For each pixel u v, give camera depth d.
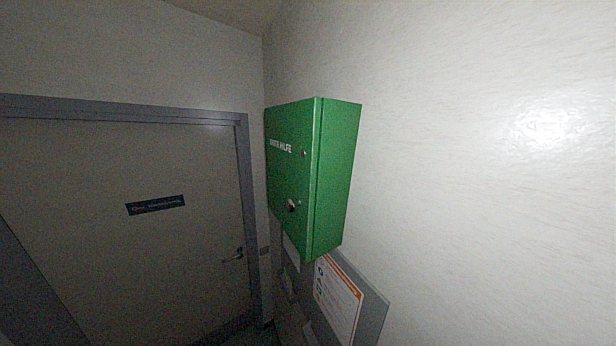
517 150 0.165
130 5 0.553
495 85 0.172
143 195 0.804
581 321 0.146
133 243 0.839
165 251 0.936
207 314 1.231
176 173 0.856
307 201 0.326
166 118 0.685
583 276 0.142
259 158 0.986
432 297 0.255
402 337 0.313
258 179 1.024
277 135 0.431
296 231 0.400
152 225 0.863
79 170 0.663
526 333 0.175
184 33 0.646
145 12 0.575
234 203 1.091
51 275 0.705
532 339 0.172
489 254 0.193
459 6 0.188
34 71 0.489
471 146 0.194
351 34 0.327
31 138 0.578
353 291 0.406
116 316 0.892
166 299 1.021
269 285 1.380
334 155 0.320
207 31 0.683
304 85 0.509
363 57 0.309
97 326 0.855
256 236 1.138
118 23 0.549
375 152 0.313
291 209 0.337
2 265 0.571
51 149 0.609
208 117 0.769
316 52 0.434
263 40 0.788
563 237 0.149
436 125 0.222
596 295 0.138
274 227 1.064
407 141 0.258
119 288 0.861
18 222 0.615
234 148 0.986
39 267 0.679
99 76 0.559
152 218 0.854
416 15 0.226
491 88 0.175
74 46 0.515
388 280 0.325
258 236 1.158
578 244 0.143
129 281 0.878
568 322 0.152
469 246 0.208
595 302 0.139
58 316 0.723
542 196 0.156
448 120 0.210
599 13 0.123
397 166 0.278
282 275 0.918
